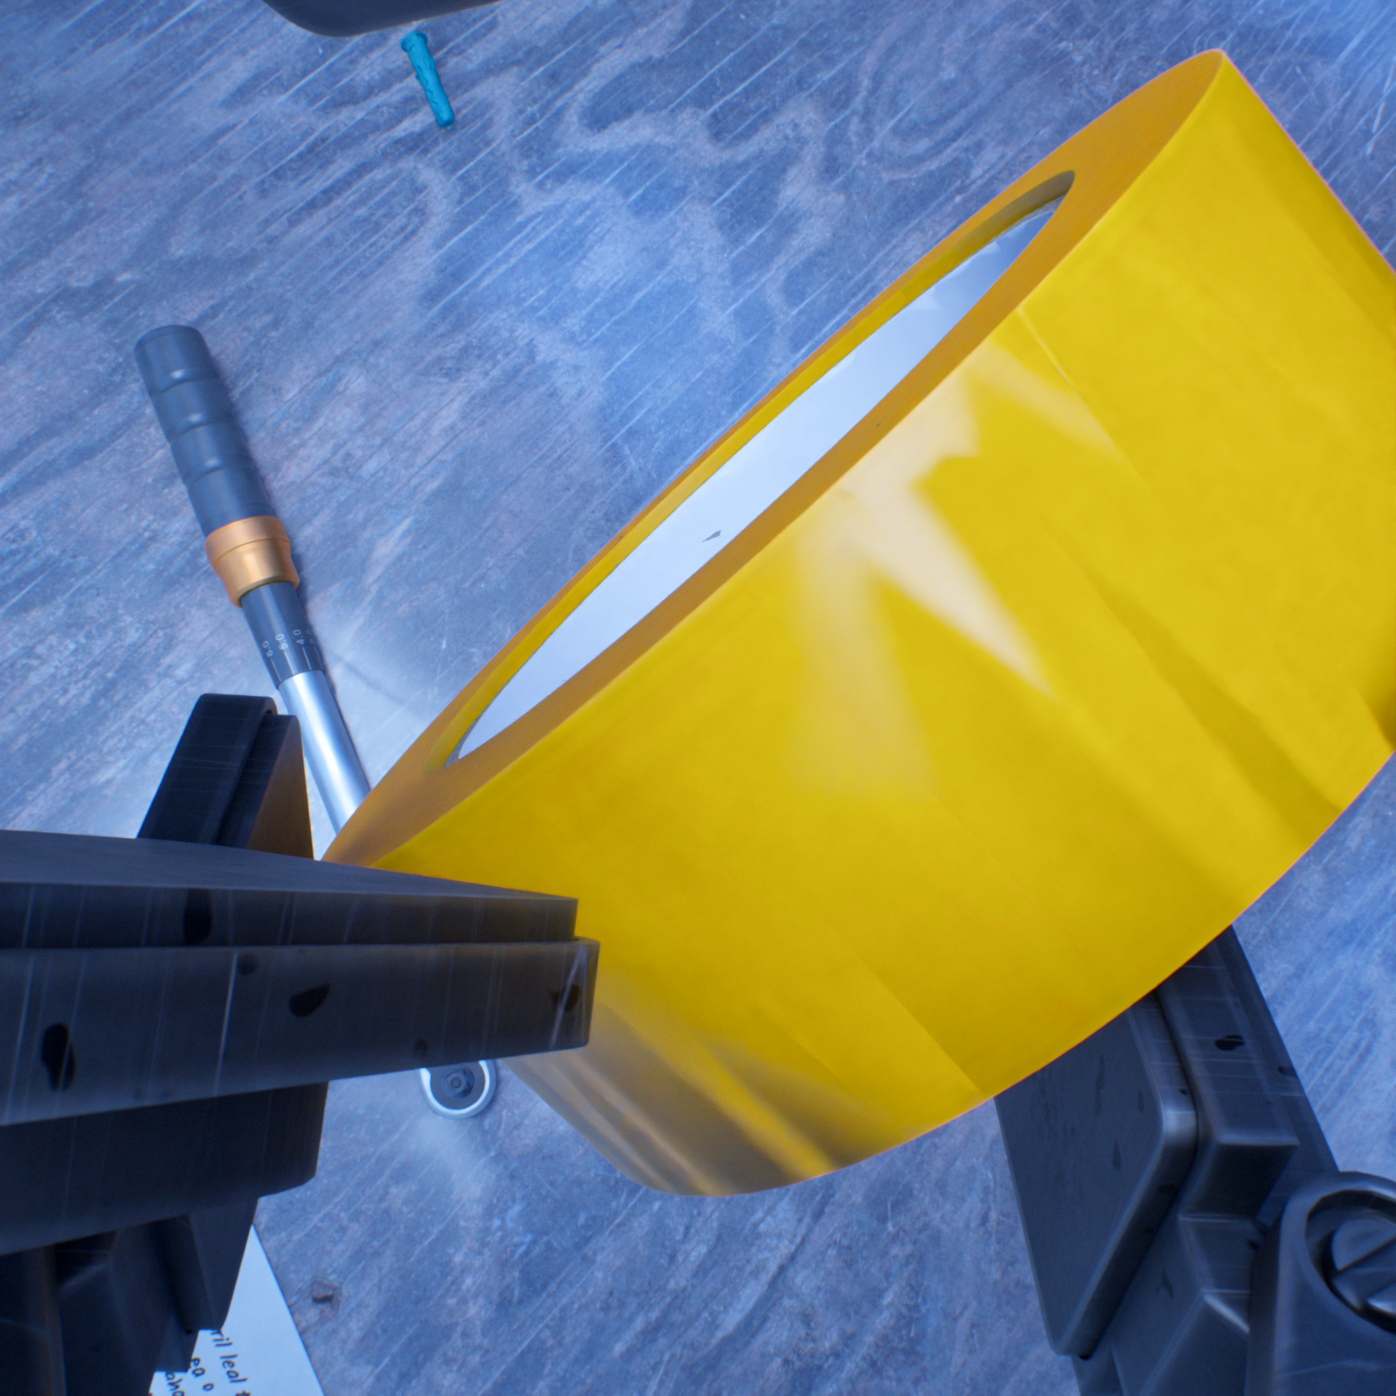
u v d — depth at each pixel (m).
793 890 0.089
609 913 0.094
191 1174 0.057
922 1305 0.469
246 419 0.532
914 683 0.085
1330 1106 0.499
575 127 0.579
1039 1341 0.469
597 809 0.090
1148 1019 0.092
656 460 0.542
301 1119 0.062
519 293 0.556
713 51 0.595
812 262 0.572
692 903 0.092
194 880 0.051
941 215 0.584
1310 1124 0.094
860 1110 0.096
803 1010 0.093
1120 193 0.089
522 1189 0.467
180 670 0.504
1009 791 0.086
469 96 0.578
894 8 0.609
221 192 0.556
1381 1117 0.500
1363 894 0.521
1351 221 0.108
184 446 0.497
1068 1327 0.100
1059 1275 0.103
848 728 0.085
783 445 0.172
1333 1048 0.505
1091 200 0.096
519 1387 0.451
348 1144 0.466
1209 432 0.087
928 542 0.083
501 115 0.577
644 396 0.549
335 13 0.086
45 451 0.521
